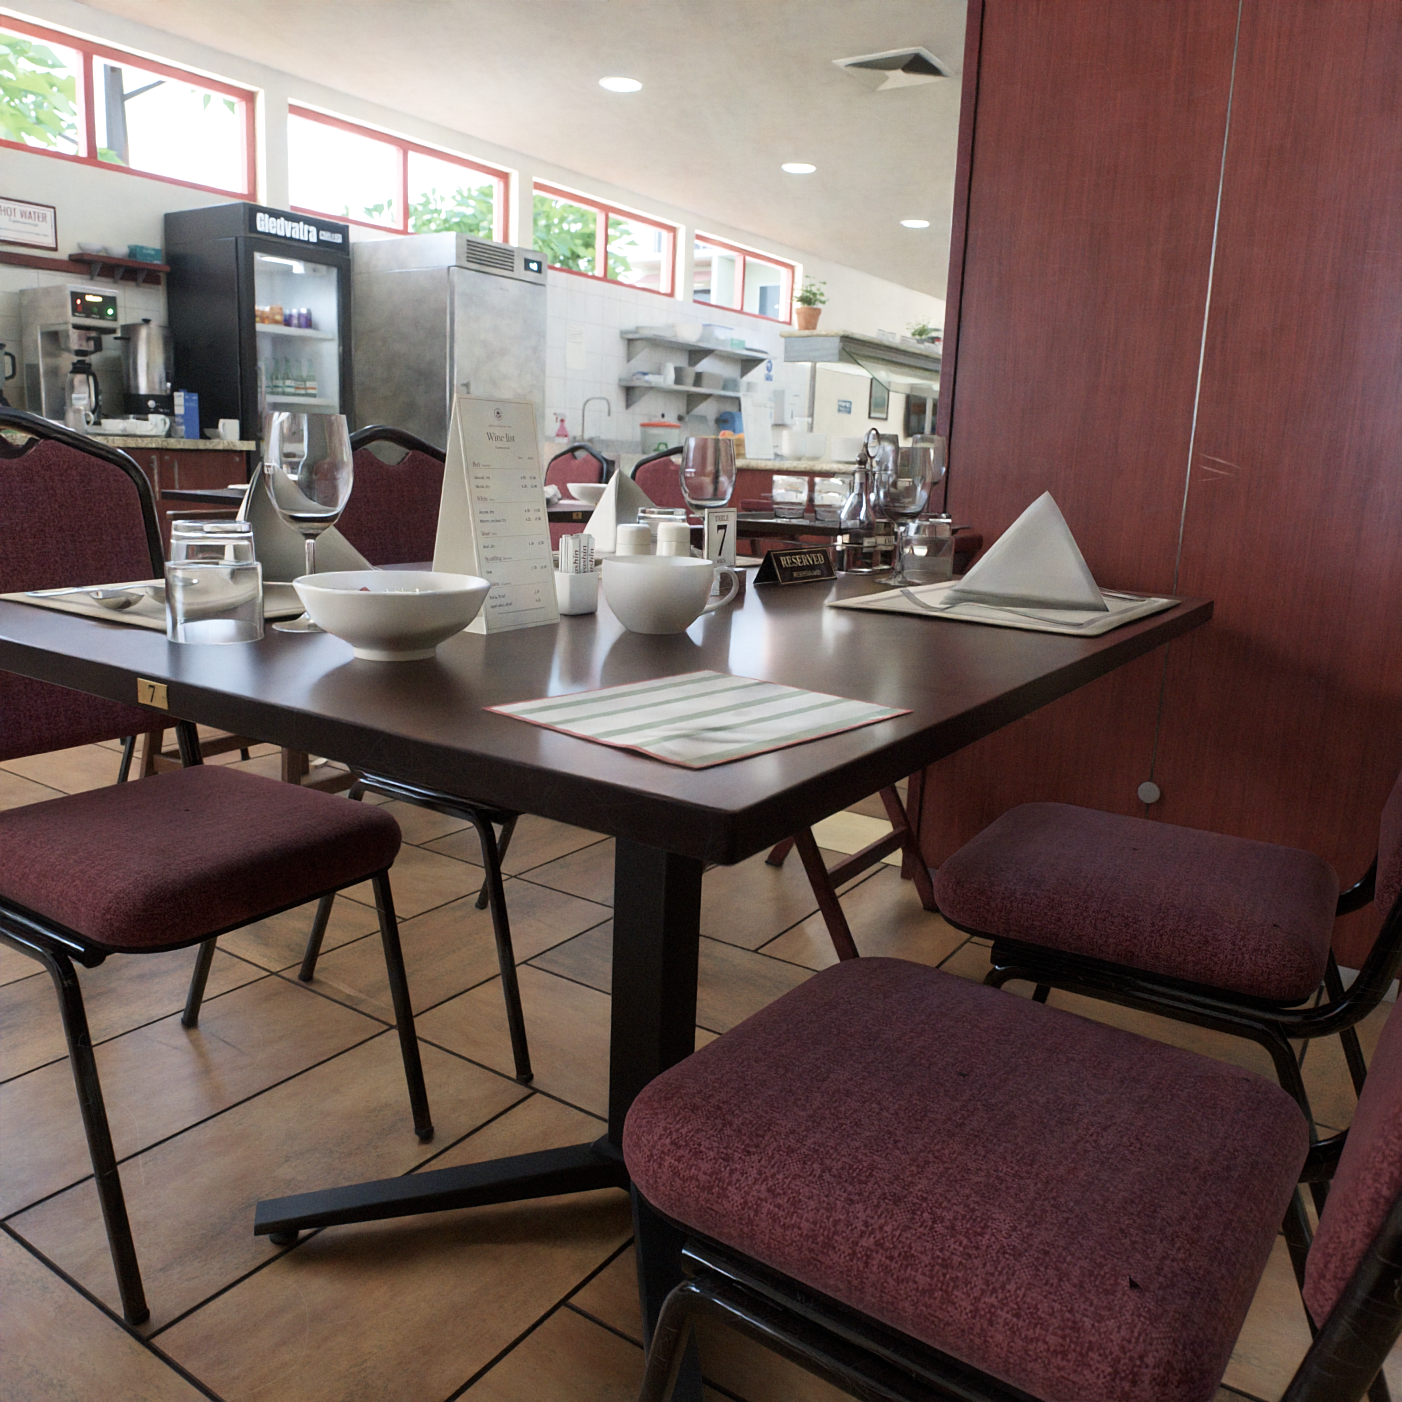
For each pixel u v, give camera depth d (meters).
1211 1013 1.117
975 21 2.196
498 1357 1.162
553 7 4.842
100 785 2.995
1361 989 1.061
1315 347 1.968
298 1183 1.421
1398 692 1.975
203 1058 1.699
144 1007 1.842
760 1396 1.124
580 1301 1.243
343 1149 1.495
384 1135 1.530
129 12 5.028
